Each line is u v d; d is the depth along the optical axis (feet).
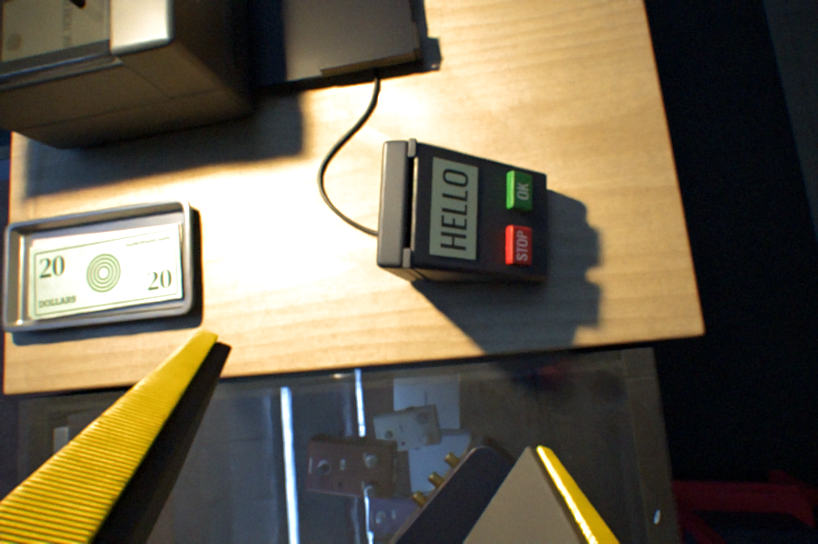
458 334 1.143
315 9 1.264
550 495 0.183
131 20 0.961
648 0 4.310
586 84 1.169
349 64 1.199
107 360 1.291
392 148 0.900
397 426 2.605
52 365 1.318
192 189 1.315
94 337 1.307
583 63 1.177
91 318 1.259
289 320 1.218
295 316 1.217
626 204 1.116
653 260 1.090
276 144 1.289
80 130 1.267
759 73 4.064
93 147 1.389
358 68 1.222
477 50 1.228
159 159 1.346
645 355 1.091
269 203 1.270
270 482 4.329
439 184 0.912
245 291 1.249
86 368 1.299
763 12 4.125
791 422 3.685
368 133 1.248
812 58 4.017
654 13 4.285
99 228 1.334
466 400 3.620
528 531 0.186
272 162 1.284
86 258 1.314
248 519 4.318
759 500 3.233
